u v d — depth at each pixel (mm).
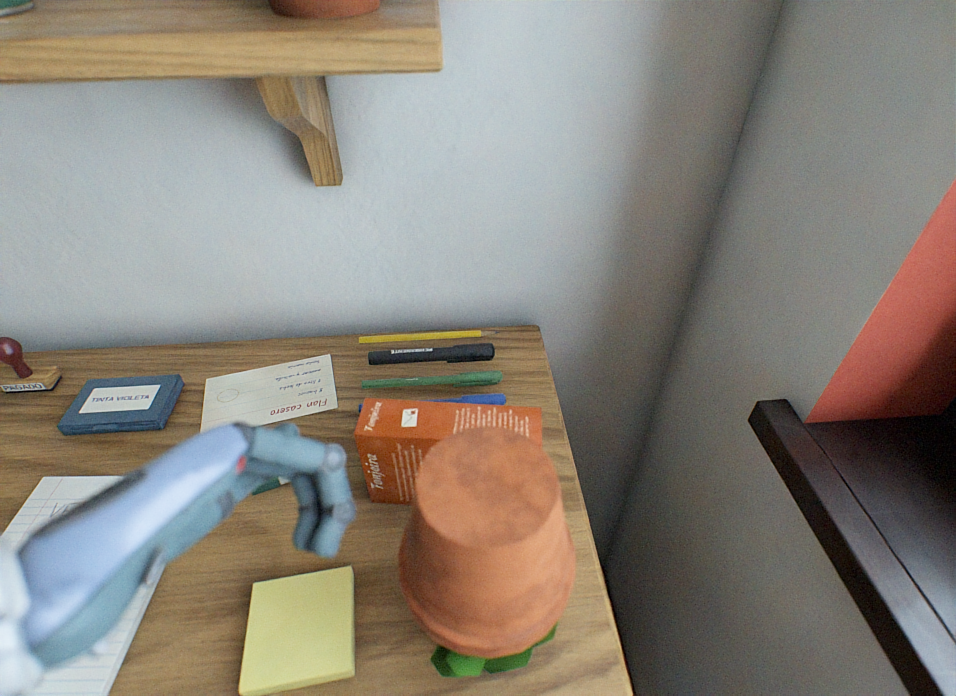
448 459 292
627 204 597
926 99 341
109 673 375
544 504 271
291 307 654
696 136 551
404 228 595
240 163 532
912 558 383
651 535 879
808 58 446
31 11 379
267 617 397
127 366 622
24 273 594
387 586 429
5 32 327
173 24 343
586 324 711
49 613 174
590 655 390
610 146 551
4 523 472
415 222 591
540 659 388
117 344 670
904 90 356
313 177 517
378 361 583
